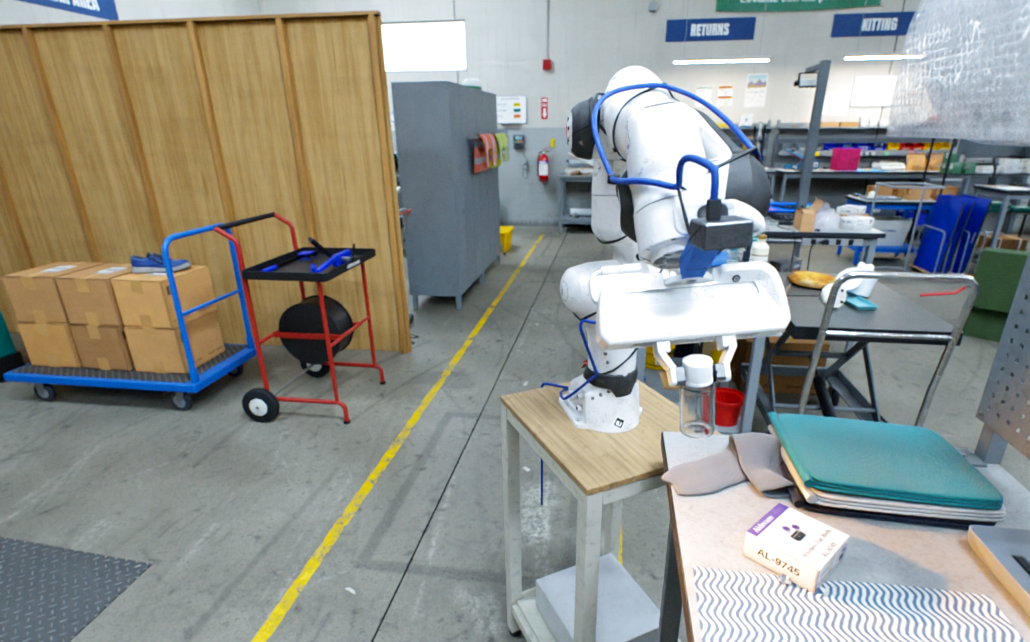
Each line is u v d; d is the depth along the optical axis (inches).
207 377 122.63
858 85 302.78
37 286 121.40
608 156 40.65
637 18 306.67
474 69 328.10
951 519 33.23
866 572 30.11
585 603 46.72
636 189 24.41
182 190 148.22
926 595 28.56
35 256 162.47
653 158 23.48
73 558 80.08
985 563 30.39
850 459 36.25
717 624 26.99
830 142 315.02
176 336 120.73
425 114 170.61
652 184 23.04
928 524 33.40
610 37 311.91
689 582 29.54
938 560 30.90
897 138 309.53
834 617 27.32
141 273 122.24
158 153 145.39
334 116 135.39
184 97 139.00
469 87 190.37
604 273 23.79
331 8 327.19
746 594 28.71
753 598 28.46
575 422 51.38
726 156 27.26
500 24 317.47
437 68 334.29
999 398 37.39
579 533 44.98
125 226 154.62
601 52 315.28
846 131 312.08
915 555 31.28
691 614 27.60
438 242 184.94
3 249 163.18
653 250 23.67
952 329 84.26
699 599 28.43
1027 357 35.07
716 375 22.69
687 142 23.44
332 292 152.85
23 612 71.35
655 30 307.53
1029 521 33.89
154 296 117.76
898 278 76.89
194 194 148.14
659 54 311.50
